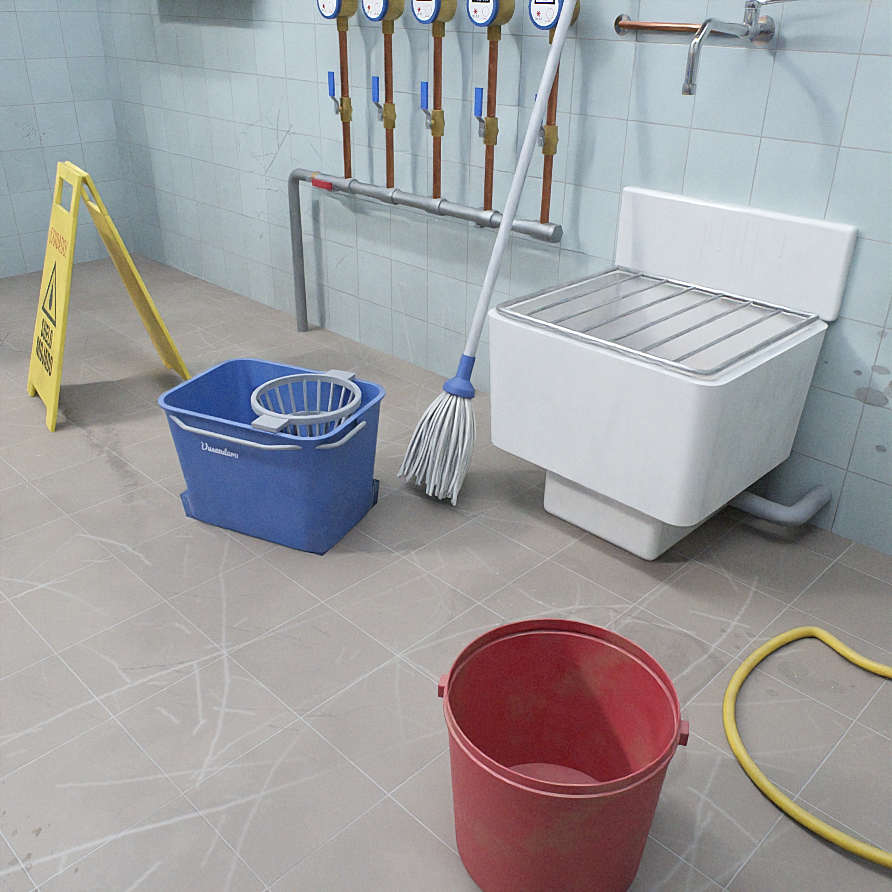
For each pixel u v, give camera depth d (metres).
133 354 2.614
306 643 1.471
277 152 2.711
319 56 2.433
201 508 1.775
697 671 1.424
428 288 2.425
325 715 1.326
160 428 2.179
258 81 2.663
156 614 1.533
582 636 1.149
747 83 1.626
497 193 2.138
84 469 1.989
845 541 1.771
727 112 1.670
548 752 1.237
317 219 2.678
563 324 1.836
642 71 1.766
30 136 3.183
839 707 1.357
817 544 1.760
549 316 1.793
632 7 1.737
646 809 0.983
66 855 1.106
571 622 1.144
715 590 1.619
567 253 2.047
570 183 1.977
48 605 1.551
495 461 2.051
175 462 2.024
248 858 1.106
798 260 1.643
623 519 1.696
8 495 1.883
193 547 1.718
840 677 1.416
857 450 1.705
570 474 1.649
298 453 1.577
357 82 2.359
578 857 0.970
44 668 1.408
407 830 1.146
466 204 2.222
